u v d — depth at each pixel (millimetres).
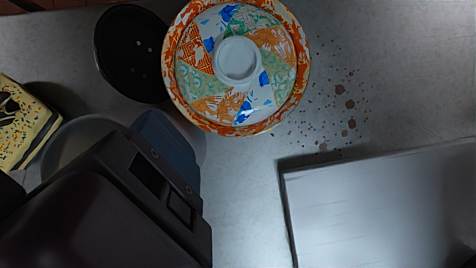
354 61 287
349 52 286
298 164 292
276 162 291
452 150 277
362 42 286
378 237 281
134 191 77
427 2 285
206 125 209
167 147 118
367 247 281
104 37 221
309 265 280
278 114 213
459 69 291
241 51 197
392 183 277
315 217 277
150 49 253
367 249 281
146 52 250
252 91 202
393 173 277
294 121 289
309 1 281
